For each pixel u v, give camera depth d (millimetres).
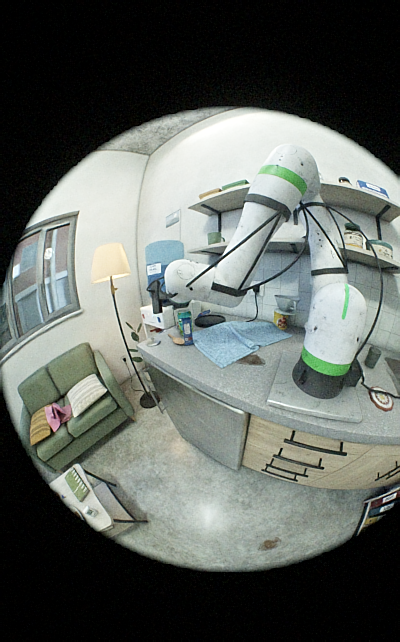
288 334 626
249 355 478
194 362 444
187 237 856
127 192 709
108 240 885
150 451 776
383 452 153
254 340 564
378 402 213
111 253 590
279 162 111
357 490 274
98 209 560
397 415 149
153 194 793
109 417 734
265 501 466
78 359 764
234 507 441
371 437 150
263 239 262
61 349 709
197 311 953
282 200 181
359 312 177
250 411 307
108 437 760
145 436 894
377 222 241
